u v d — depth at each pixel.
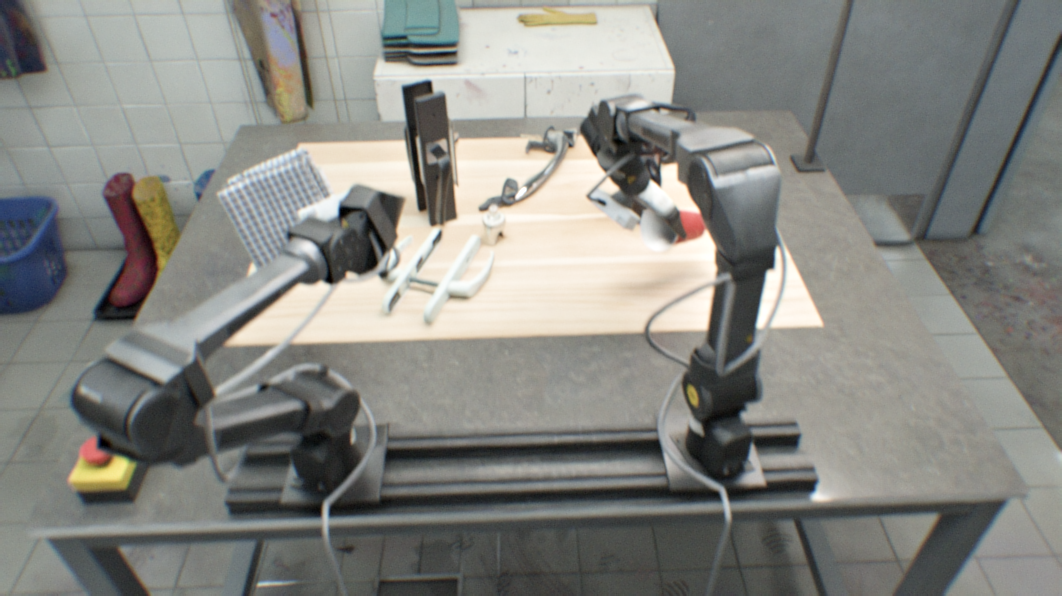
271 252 1.125
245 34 2.388
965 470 1.055
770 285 1.360
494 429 1.079
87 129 2.586
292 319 1.302
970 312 2.603
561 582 1.864
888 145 2.604
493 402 1.158
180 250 1.458
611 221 1.516
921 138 2.590
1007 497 1.036
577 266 1.407
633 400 1.158
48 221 2.599
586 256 1.430
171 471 1.065
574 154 1.718
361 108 2.572
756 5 2.275
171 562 1.913
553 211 1.545
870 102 2.496
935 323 2.562
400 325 1.288
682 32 2.321
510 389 1.178
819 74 2.426
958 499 1.034
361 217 0.895
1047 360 2.426
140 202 2.534
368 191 0.895
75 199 2.764
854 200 2.746
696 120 1.840
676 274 1.386
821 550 1.678
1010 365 2.410
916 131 2.572
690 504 1.017
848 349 1.238
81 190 2.740
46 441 2.210
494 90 2.021
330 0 2.336
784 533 1.961
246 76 2.484
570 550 1.930
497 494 1.005
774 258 0.826
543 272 1.394
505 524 1.048
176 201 2.785
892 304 1.322
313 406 0.877
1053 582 1.853
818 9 2.289
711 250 1.441
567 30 2.224
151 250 2.743
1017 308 2.616
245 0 2.322
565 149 1.678
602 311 1.311
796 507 1.031
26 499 2.059
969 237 2.931
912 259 2.831
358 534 1.049
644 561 1.905
